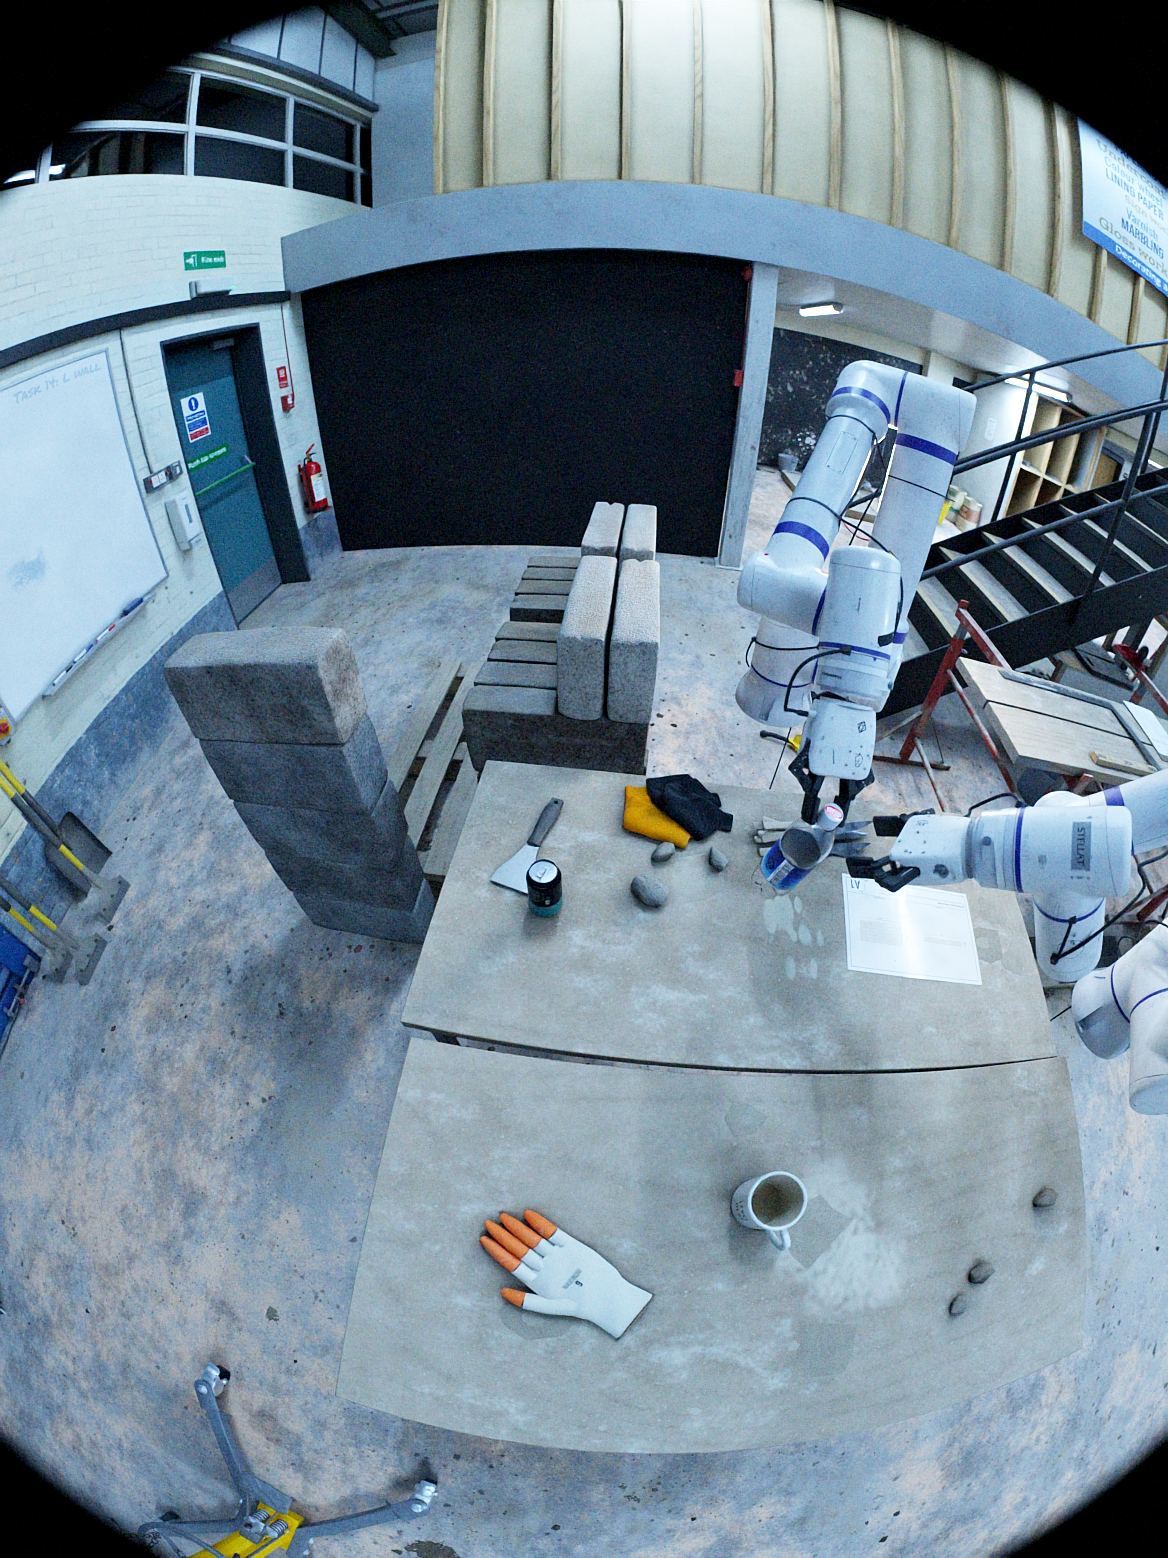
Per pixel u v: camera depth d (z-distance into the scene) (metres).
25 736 1.485
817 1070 0.753
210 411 2.280
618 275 2.273
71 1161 1.044
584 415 3.056
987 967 0.846
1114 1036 0.653
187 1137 1.210
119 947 1.616
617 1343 0.494
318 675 0.925
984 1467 0.412
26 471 1.099
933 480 0.787
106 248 0.792
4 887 1.181
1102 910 0.444
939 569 1.791
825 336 4.646
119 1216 0.976
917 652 2.331
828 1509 0.477
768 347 2.412
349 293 2.346
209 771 2.251
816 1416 0.382
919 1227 0.562
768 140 1.265
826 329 4.568
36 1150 1.020
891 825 0.691
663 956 0.891
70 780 1.781
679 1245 0.588
